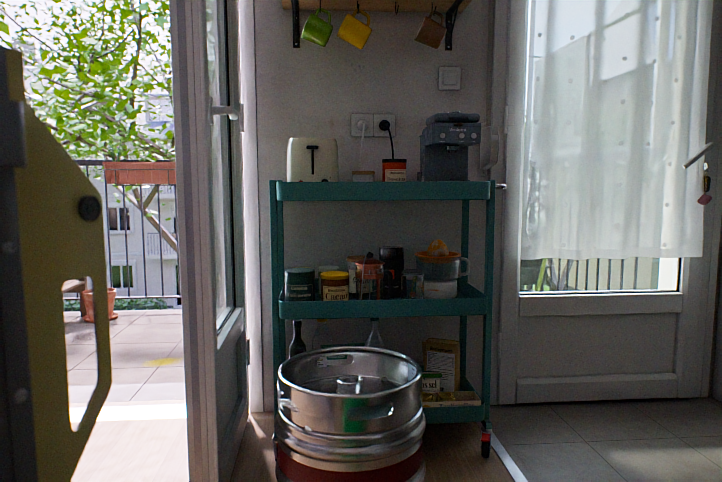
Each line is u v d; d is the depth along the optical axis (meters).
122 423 1.958
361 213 1.994
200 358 1.326
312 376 1.543
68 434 0.694
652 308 2.095
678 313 2.127
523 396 2.091
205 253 1.289
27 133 0.622
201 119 1.252
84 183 0.706
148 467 1.657
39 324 0.646
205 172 1.235
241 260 1.880
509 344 2.062
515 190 1.995
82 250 0.707
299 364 1.505
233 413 1.792
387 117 1.952
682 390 2.144
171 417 2.004
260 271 1.996
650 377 2.133
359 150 1.967
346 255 2.007
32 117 0.628
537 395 2.096
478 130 1.657
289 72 1.915
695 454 1.728
